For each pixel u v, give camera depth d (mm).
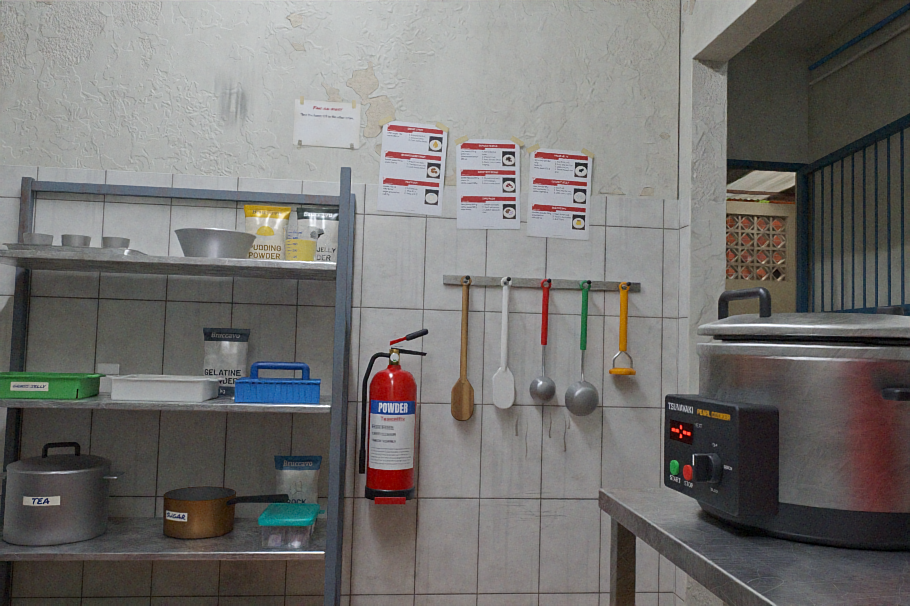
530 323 2386
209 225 2289
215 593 2233
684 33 2478
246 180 2309
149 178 2277
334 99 2360
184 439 2247
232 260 1916
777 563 847
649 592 2382
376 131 2370
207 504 1996
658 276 2442
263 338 2289
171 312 2262
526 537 2347
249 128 2326
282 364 2028
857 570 828
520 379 2372
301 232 2036
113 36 2294
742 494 942
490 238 2386
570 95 2449
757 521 970
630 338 2420
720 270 2360
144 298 2256
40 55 2267
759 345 980
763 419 953
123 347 2241
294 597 2258
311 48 2361
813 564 847
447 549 2317
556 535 2358
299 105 2345
